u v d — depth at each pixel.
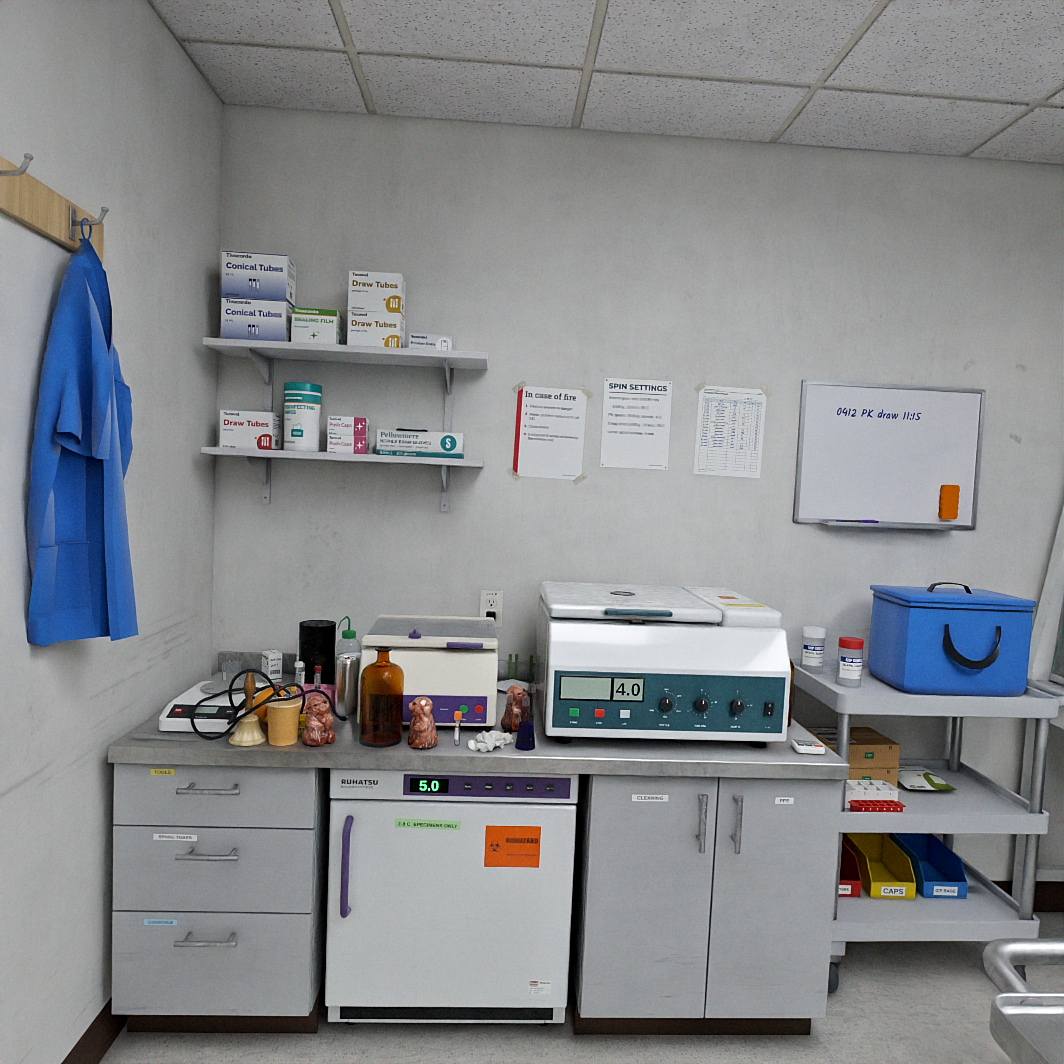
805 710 2.456
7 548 1.341
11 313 1.325
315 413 2.207
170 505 2.004
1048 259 2.409
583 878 1.816
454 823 1.765
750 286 2.363
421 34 1.839
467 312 2.321
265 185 2.267
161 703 1.998
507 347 2.334
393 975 1.780
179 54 1.942
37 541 1.380
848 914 2.102
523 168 2.304
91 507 1.482
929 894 2.207
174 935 1.720
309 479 2.326
